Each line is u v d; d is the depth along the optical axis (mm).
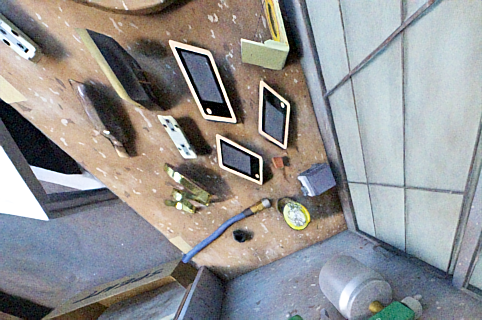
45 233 752
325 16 304
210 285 518
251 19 353
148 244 933
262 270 622
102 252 866
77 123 323
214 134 412
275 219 581
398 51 237
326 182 492
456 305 336
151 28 308
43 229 744
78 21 277
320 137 518
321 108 443
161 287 1042
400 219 423
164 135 378
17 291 801
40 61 280
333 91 387
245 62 375
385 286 280
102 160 357
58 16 269
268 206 535
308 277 523
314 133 505
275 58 369
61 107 308
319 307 413
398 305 251
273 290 510
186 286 937
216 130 411
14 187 395
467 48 181
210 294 491
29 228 726
